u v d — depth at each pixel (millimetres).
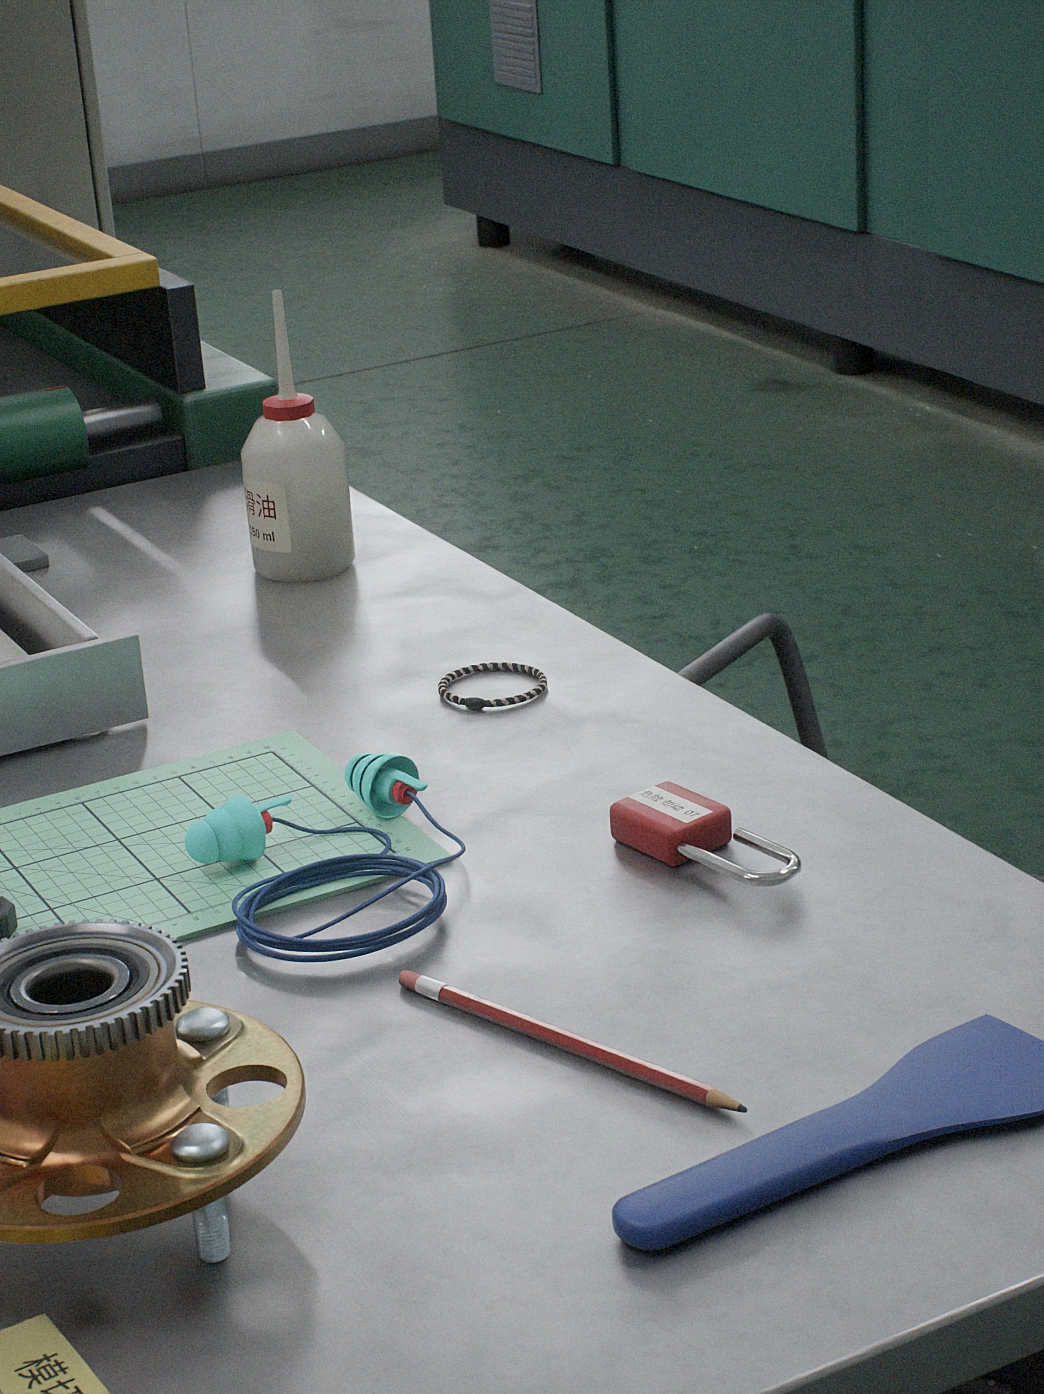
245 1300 865
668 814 1148
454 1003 1035
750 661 3689
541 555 4165
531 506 4399
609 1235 886
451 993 1036
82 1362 838
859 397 4871
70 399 1699
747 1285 854
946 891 1104
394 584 1504
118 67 6930
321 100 7239
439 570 1522
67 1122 873
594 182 5673
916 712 3481
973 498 4286
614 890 1125
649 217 5499
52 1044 852
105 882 1159
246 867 1164
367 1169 934
